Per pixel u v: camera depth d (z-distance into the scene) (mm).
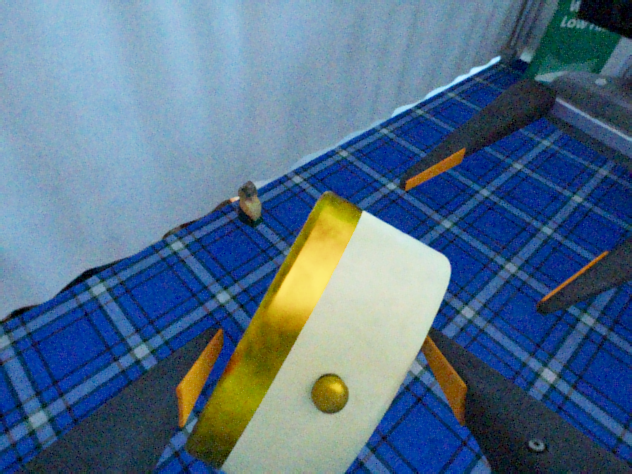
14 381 434
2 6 310
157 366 107
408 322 119
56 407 419
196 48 446
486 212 649
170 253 558
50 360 451
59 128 392
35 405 419
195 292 520
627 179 728
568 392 462
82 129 405
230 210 618
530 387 464
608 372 481
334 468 122
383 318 118
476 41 889
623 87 230
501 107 239
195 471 389
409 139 768
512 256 592
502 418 81
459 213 644
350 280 119
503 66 992
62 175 425
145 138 469
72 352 458
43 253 466
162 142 486
